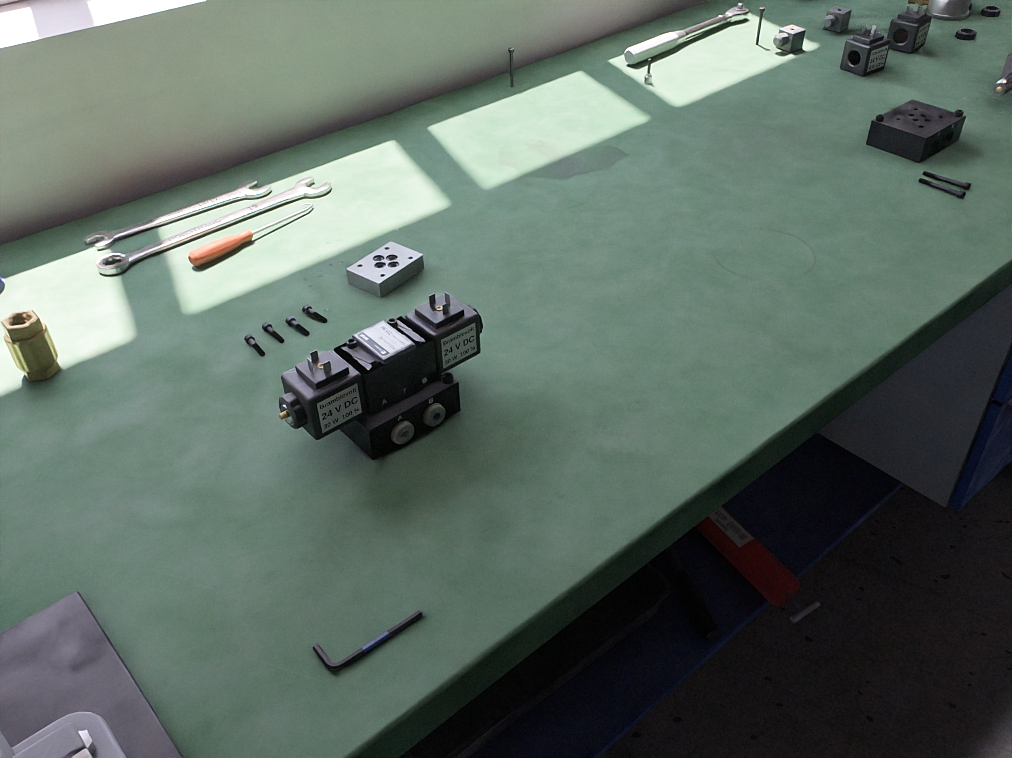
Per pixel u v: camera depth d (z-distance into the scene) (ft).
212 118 3.714
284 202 3.545
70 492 2.390
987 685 5.028
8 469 2.460
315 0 3.773
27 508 2.351
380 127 4.077
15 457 2.495
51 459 2.486
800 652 5.195
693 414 2.575
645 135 3.963
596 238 3.316
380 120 4.133
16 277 3.182
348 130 4.058
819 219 3.386
